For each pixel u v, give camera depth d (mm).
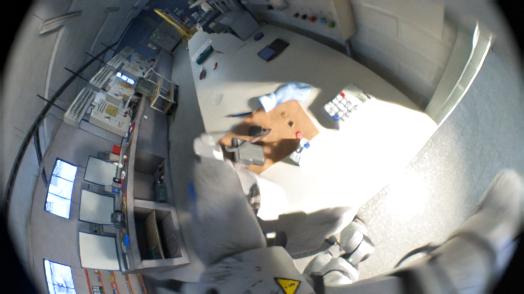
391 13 208
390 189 876
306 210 396
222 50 1043
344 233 486
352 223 524
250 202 485
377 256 746
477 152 427
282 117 537
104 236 1371
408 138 300
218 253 63
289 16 543
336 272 279
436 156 708
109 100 2823
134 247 1131
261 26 876
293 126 502
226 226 74
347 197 351
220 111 753
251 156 459
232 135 642
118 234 1519
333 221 106
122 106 5995
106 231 1405
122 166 2200
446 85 166
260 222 100
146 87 2844
